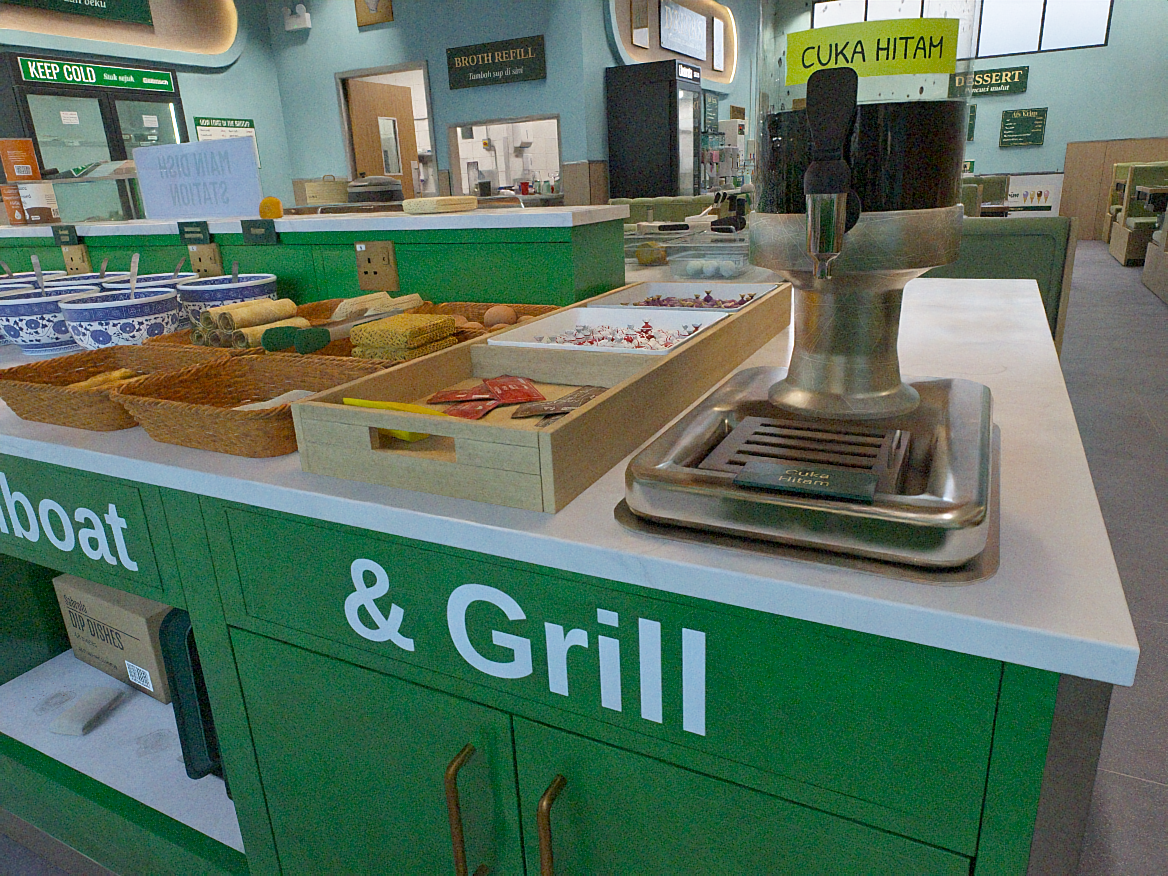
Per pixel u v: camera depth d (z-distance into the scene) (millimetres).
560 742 640
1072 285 6540
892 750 502
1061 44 9442
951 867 508
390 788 769
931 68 552
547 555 571
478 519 602
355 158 7415
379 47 6854
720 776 574
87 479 855
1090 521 548
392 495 658
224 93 6993
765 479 525
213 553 788
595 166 6373
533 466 598
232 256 1573
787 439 613
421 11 6561
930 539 476
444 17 6480
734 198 4181
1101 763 1420
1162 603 1909
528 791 676
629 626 571
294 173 7737
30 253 1895
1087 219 9774
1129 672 411
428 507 629
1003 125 9880
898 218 579
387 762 758
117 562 881
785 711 531
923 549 479
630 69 6263
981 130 10024
